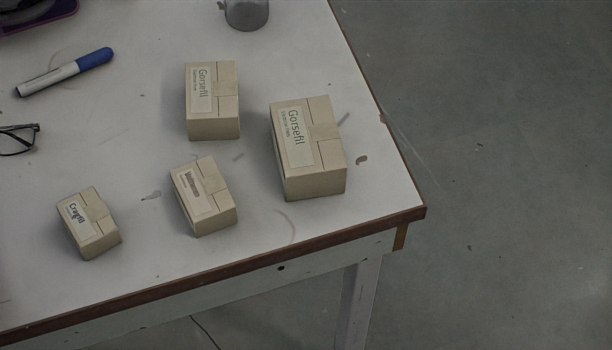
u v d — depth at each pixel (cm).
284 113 117.8
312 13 134.0
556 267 198.8
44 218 116.6
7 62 128.8
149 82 127.4
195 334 189.9
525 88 222.5
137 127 123.7
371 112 125.5
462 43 229.0
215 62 123.0
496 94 221.4
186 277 112.8
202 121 119.0
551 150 213.7
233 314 192.3
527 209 205.8
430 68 225.0
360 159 121.7
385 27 231.1
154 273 113.1
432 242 201.4
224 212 113.2
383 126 124.4
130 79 127.6
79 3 134.2
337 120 124.7
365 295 144.4
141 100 125.9
